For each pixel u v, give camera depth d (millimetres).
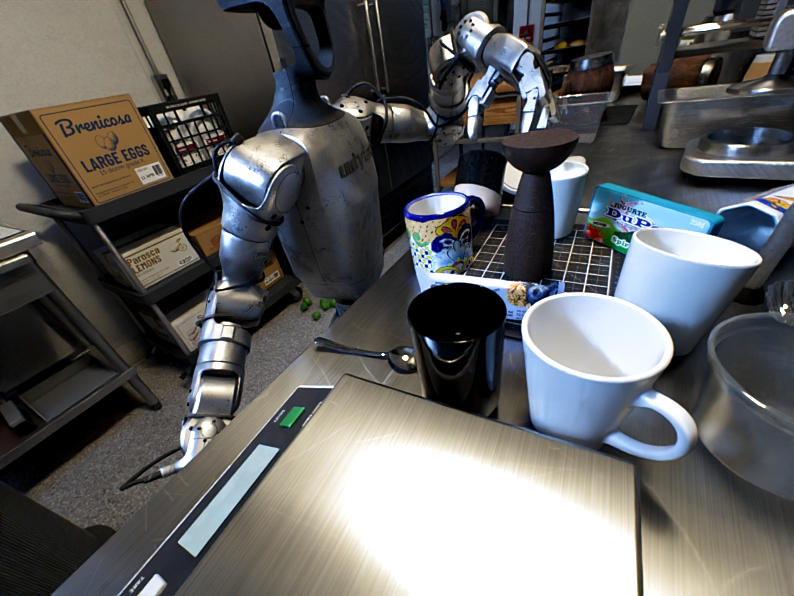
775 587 191
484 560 163
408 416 234
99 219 1225
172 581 199
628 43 1652
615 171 726
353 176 498
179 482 296
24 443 1226
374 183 564
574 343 282
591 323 268
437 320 302
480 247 543
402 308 450
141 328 1795
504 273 474
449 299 292
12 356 1506
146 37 1674
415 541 174
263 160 394
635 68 1689
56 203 1443
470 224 471
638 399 209
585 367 288
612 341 262
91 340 1341
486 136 5075
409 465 206
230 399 416
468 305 292
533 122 424
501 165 568
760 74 975
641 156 775
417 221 448
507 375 336
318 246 523
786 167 544
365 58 1862
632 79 1543
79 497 1314
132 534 267
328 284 587
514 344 368
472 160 566
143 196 1324
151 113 1344
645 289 295
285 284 2084
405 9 2067
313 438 231
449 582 158
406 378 352
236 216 414
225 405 412
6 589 866
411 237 478
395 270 531
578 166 507
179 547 220
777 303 349
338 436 229
